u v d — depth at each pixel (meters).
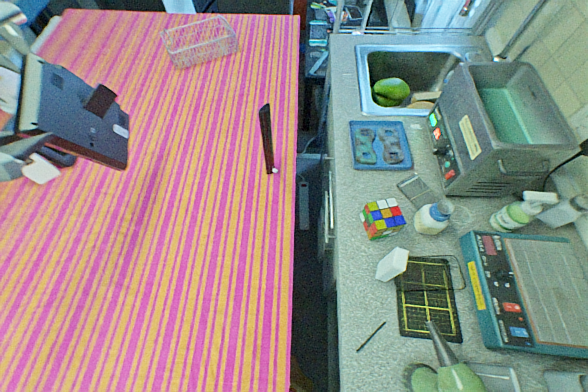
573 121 0.674
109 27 1.044
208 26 1.046
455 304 0.597
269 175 0.725
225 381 0.511
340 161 0.783
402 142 0.809
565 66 0.746
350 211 0.708
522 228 0.683
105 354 0.534
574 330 0.515
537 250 0.584
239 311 0.568
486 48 1.018
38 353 0.537
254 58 0.955
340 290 0.616
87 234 0.651
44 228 0.659
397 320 0.586
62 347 0.541
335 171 0.771
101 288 0.592
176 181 0.719
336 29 1.052
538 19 0.837
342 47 1.030
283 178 0.721
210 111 0.837
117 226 0.660
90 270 0.611
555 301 0.537
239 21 1.061
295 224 1.618
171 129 0.804
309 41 1.694
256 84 0.892
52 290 0.592
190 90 0.881
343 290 0.616
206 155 0.758
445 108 0.719
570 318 0.523
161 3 1.627
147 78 0.909
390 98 1.027
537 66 0.830
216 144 0.776
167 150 0.767
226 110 0.838
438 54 1.020
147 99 0.863
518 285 0.558
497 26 1.006
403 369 0.544
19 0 1.410
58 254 0.629
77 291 0.590
